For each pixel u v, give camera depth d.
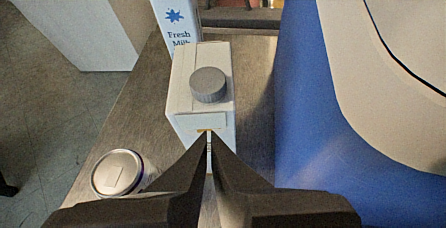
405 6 0.061
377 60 0.072
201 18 0.546
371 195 0.128
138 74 0.468
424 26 0.056
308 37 0.169
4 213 1.165
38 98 1.620
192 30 0.373
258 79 0.441
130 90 0.442
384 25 0.069
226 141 0.216
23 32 2.118
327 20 0.122
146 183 0.239
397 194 0.117
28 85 1.702
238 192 0.059
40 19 1.345
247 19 0.532
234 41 0.514
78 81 1.701
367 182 0.112
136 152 0.249
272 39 0.512
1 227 1.126
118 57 1.617
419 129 0.067
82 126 1.456
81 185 0.335
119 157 0.240
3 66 1.845
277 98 0.358
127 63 1.668
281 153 0.271
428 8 0.055
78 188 0.333
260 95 0.418
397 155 0.080
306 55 0.172
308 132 0.151
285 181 0.234
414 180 0.093
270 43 0.504
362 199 0.142
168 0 0.326
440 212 0.144
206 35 0.533
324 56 0.127
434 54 0.055
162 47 0.515
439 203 0.122
